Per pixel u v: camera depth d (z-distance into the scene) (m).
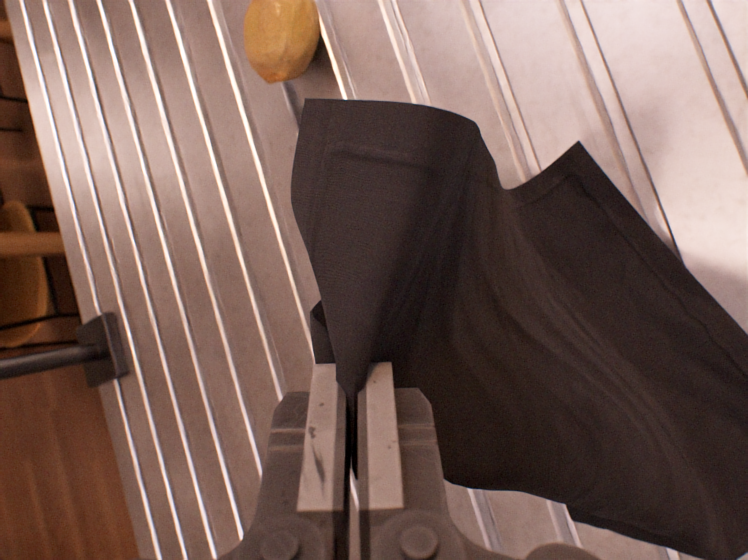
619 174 0.256
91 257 0.546
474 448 0.142
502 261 0.195
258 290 0.419
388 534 0.077
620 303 0.256
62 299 2.509
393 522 0.078
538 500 0.292
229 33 0.403
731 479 0.234
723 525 0.223
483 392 0.147
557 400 0.165
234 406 0.434
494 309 0.174
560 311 0.227
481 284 0.172
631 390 0.210
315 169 0.110
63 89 0.552
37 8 0.569
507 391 0.153
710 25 0.241
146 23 0.461
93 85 0.521
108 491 2.403
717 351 0.237
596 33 0.257
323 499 0.083
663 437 0.201
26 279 1.731
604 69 0.267
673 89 0.240
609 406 0.182
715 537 0.213
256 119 0.394
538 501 0.292
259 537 0.076
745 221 0.229
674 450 0.204
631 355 0.249
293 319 0.388
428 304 0.138
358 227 0.103
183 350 0.468
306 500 0.083
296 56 0.328
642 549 0.263
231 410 0.437
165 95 0.454
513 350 0.168
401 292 0.115
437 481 0.091
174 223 0.461
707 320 0.239
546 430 0.157
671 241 0.256
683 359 0.245
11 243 1.490
